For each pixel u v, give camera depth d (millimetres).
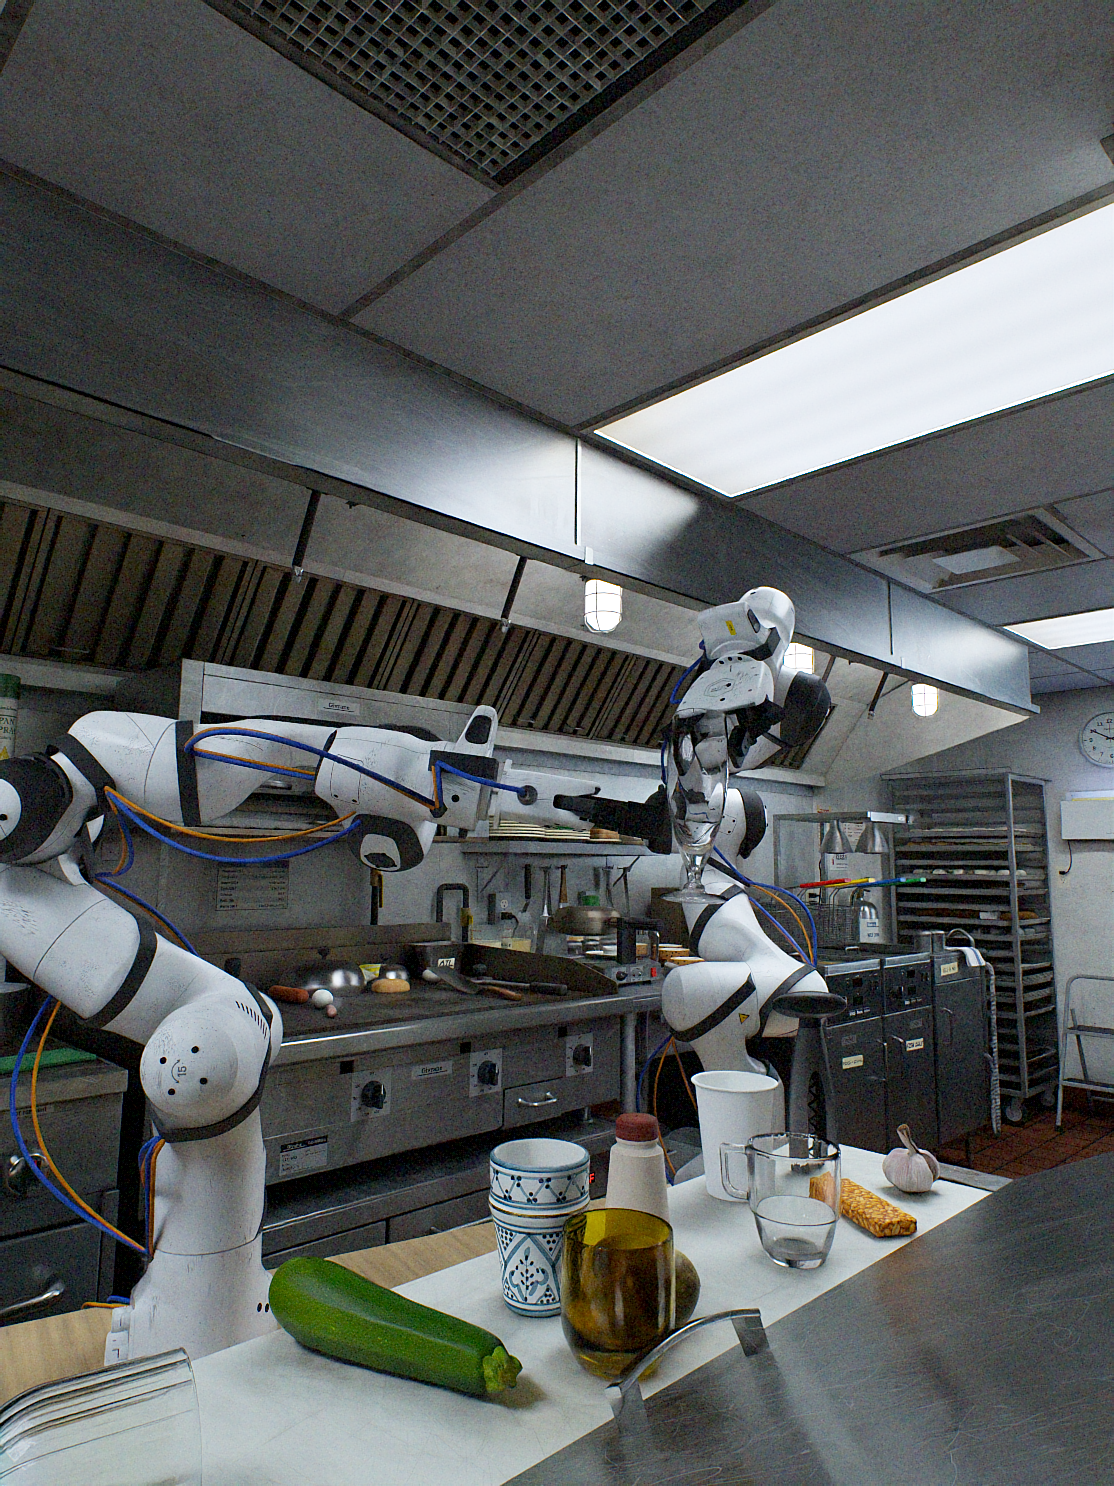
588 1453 482
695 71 1175
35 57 1165
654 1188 820
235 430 1542
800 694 1243
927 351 1814
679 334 1752
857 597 3084
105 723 1015
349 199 1403
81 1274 1460
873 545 2893
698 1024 1363
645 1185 818
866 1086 3311
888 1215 873
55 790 966
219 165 1337
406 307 1681
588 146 1300
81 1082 1484
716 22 1109
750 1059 1374
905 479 2387
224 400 1572
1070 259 1537
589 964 2704
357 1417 571
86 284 1430
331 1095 1846
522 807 949
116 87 1205
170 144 1299
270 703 2217
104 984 967
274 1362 633
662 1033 2612
